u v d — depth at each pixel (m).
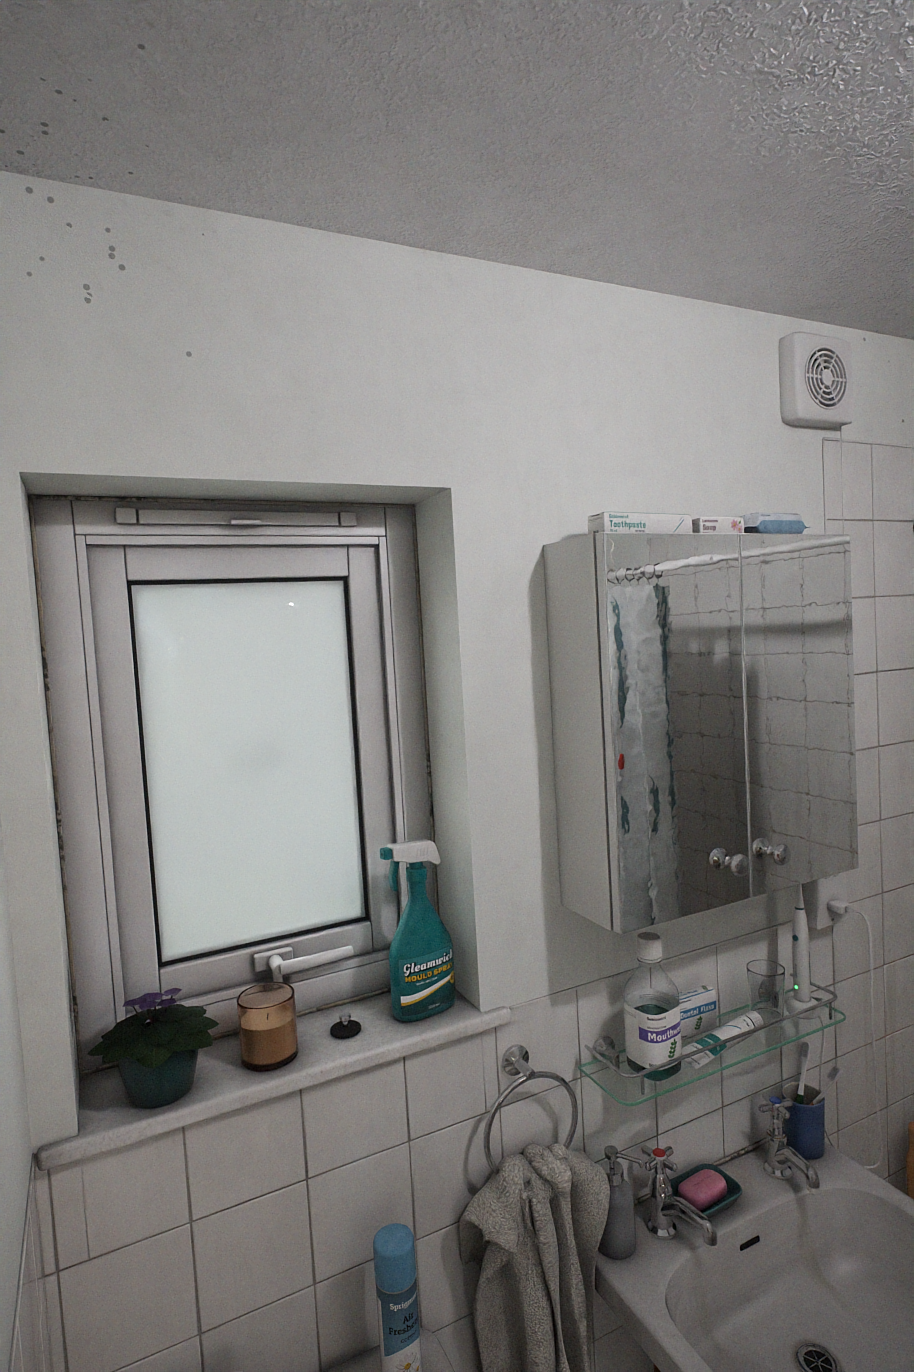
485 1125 1.122
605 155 0.894
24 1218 0.793
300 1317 1.051
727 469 1.353
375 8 0.667
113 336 0.914
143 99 0.761
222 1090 0.993
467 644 1.135
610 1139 1.280
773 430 1.400
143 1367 0.963
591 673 1.098
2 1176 0.680
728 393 1.349
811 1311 1.231
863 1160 1.573
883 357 1.529
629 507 1.260
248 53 0.709
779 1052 1.454
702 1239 1.220
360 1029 1.122
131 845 1.085
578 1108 1.250
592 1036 1.258
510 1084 1.139
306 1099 1.046
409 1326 0.995
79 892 1.041
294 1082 1.018
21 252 0.870
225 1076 1.025
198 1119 0.964
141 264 0.925
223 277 0.968
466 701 1.137
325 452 1.032
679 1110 1.347
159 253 0.934
